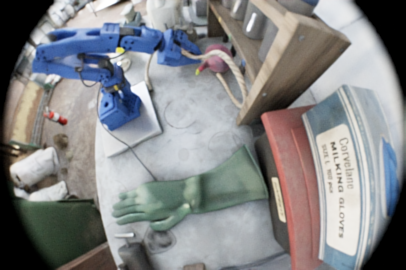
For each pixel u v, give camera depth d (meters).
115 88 0.210
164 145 0.283
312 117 0.144
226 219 0.244
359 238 0.056
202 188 0.245
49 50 0.074
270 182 0.223
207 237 0.234
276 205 0.206
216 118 0.298
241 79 0.191
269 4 0.080
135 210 0.239
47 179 1.133
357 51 0.130
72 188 1.128
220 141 0.285
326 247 0.102
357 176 0.078
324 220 0.120
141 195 0.242
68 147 1.263
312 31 0.066
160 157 0.277
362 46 0.111
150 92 0.318
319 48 0.084
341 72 0.197
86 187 1.142
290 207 0.140
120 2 2.515
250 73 0.174
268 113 0.171
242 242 0.229
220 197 0.251
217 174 0.257
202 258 0.220
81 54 0.115
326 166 0.126
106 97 0.218
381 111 0.078
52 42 0.077
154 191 0.239
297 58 0.101
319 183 0.138
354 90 0.082
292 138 0.162
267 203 0.250
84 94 1.467
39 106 1.303
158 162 0.274
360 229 0.059
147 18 0.433
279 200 0.191
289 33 0.075
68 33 0.093
